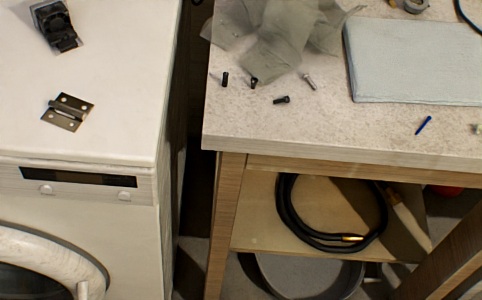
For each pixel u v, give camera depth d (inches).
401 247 53.39
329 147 28.73
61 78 28.99
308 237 52.14
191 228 62.71
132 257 37.14
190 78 60.52
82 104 28.11
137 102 28.67
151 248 35.81
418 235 54.34
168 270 47.20
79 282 36.46
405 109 30.50
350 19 33.60
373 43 32.58
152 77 29.73
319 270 61.43
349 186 56.65
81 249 37.08
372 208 55.48
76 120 27.52
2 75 28.66
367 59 31.75
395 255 52.83
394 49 32.57
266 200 54.62
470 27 34.44
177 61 36.43
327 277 61.08
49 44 30.17
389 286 61.48
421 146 29.17
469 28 34.36
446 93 30.94
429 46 33.06
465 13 35.74
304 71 31.25
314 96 30.28
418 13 34.88
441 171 32.58
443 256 47.88
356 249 52.03
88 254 37.76
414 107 30.66
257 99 29.70
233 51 31.50
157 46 31.05
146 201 30.15
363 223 54.40
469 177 33.05
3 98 27.85
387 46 32.57
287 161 32.14
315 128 29.04
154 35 31.50
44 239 34.28
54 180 28.47
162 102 28.94
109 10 32.22
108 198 29.98
